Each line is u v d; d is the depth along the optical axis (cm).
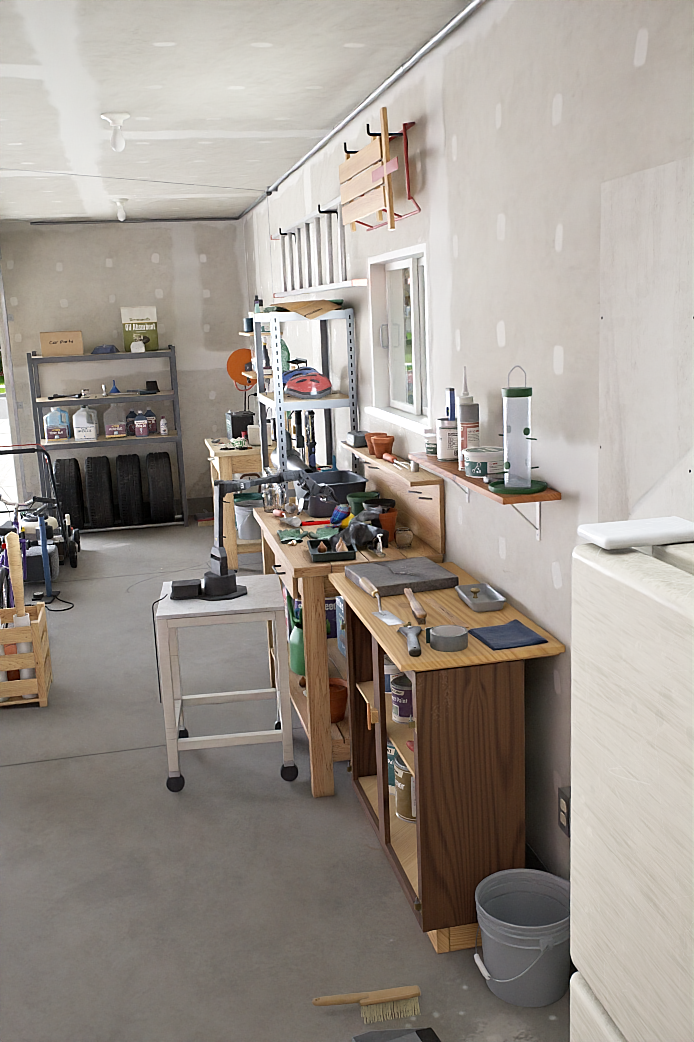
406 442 405.7
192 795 379.1
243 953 284.0
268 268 747.2
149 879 323.5
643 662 78.3
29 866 334.3
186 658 531.6
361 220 448.9
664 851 77.6
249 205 786.8
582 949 95.0
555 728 277.4
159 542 809.6
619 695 82.9
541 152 254.5
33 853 342.4
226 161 557.2
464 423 297.8
